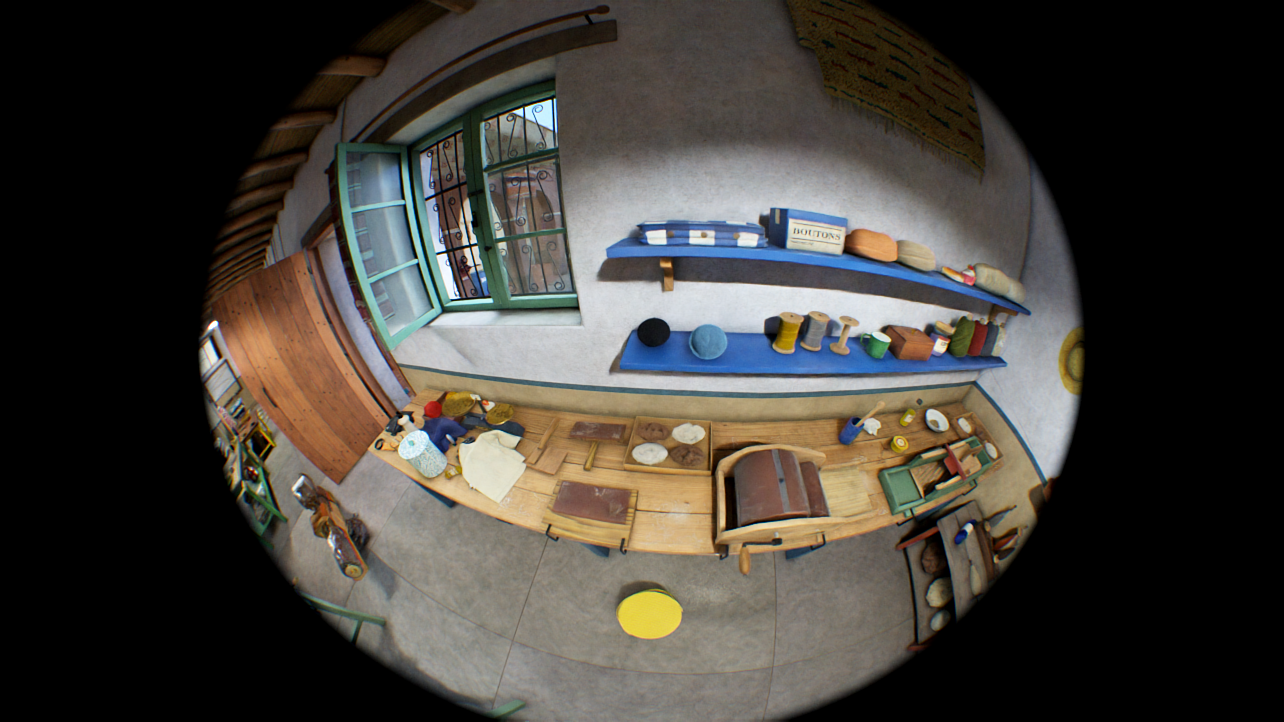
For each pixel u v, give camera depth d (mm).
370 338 1649
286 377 719
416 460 674
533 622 622
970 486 365
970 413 649
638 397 1028
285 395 688
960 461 431
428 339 1039
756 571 884
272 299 556
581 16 217
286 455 906
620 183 594
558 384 1053
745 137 471
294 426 725
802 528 457
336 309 1215
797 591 703
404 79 285
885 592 449
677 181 574
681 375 933
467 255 5139
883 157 387
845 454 770
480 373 1104
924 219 445
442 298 1100
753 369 633
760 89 372
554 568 960
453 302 1144
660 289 758
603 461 881
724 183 558
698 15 223
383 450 801
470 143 625
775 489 522
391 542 806
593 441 938
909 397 846
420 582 635
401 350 1142
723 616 669
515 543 1074
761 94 381
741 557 400
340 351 1290
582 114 478
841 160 441
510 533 1131
